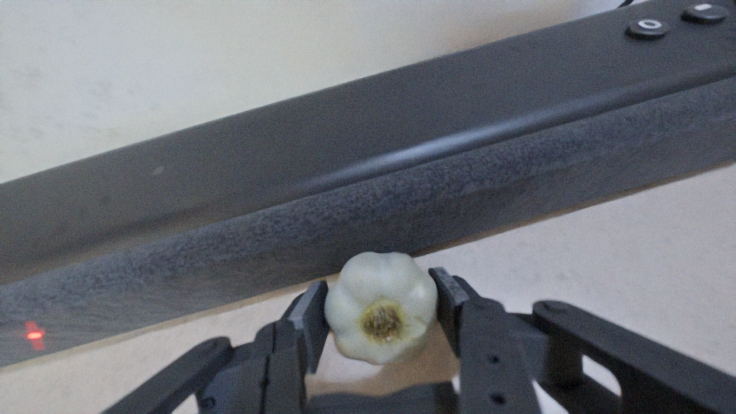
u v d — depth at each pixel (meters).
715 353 0.097
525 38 0.125
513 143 0.093
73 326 0.105
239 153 0.109
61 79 0.196
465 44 0.250
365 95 0.119
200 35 0.195
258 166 0.102
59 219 0.103
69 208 0.106
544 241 0.132
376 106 0.112
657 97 0.096
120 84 0.209
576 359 0.064
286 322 0.081
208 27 0.192
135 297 0.097
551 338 0.065
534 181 0.097
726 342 0.098
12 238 0.101
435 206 0.094
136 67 0.202
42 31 0.171
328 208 0.090
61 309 0.092
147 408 0.052
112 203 0.104
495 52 0.122
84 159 0.128
